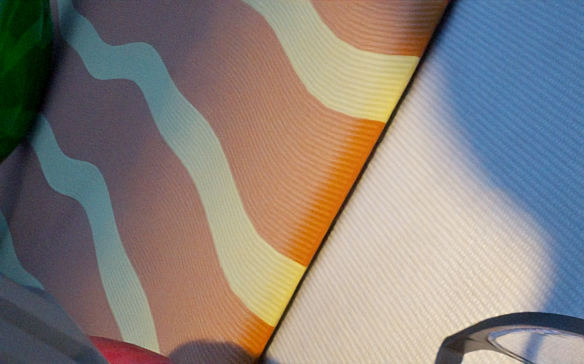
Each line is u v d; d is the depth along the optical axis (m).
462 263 0.267
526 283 0.244
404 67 0.320
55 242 0.584
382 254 0.301
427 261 0.281
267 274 0.348
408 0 0.333
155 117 0.511
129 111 0.552
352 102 0.340
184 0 0.539
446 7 0.314
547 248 0.242
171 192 0.456
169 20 0.549
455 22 0.313
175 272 0.419
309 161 0.352
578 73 0.255
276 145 0.380
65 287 0.538
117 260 0.484
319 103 0.361
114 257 0.489
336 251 0.324
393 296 0.289
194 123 0.462
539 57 0.271
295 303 0.334
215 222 0.403
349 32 0.361
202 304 0.385
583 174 0.241
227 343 0.355
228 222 0.392
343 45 0.362
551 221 0.244
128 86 0.570
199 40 0.496
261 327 0.339
